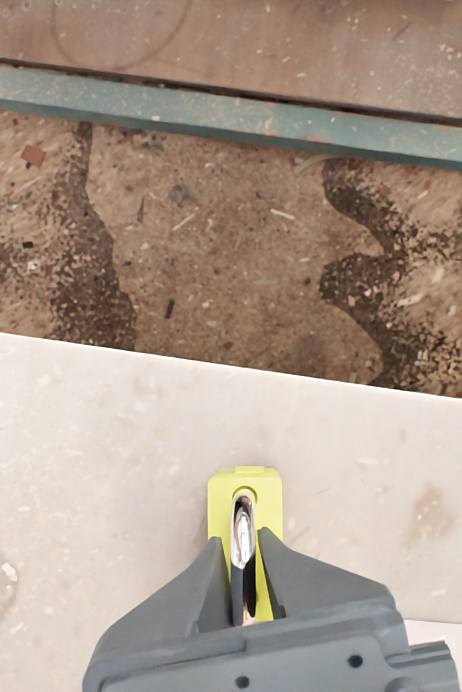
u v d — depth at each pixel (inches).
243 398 13.74
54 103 39.13
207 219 45.80
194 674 7.68
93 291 45.73
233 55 38.64
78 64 38.80
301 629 8.16
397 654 7.87
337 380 45.11
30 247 45.65
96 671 8.15
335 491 13.62
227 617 10.49
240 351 45.33
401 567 13.52
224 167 45.94
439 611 13.46
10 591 13.65
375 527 13.57
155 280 45.68
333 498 13.61
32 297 45.61
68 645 13.58
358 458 13.64
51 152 45.92
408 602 13.49
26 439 13.80
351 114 38.74
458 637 13.41
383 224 45.54
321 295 45.39
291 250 45.58
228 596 10.85
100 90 39.11
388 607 8.18
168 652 8.14
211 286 45.58
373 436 13.65
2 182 46.03
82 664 13.56
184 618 8.78
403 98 38.32
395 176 45.36
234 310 45.47
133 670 8.15
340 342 45.22
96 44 38.84
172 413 13.76
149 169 46.04
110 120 39.94
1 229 46.06
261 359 45.28
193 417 13.75
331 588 8.81
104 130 46.23
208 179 45.93
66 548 13.68
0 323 45.47
